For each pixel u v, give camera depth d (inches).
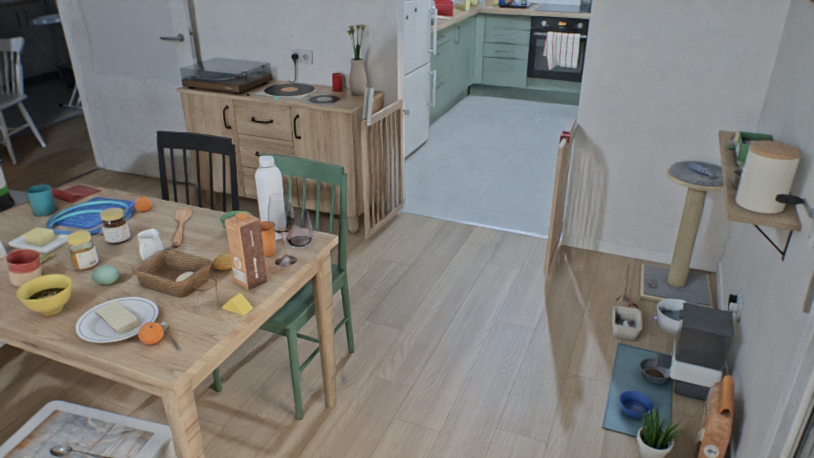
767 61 112.13
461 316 117.59
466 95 258.48
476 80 253.89
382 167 141.32
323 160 139.55
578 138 131.56
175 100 164.02
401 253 139.43
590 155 132.10
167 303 69.25
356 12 139.11
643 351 107.97
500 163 189.70
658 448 84.75
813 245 60.32
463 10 233.09
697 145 122.86
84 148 202.03
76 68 173.25
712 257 131.15
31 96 259.76
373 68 143.32
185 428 61.83
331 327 89.44
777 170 71.96
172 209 91.29
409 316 117.60
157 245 76.41
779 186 72.78
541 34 232.31
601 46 122.04
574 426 92.34
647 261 136.16
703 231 129.57
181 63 157.99
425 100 196.74
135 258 78.30
